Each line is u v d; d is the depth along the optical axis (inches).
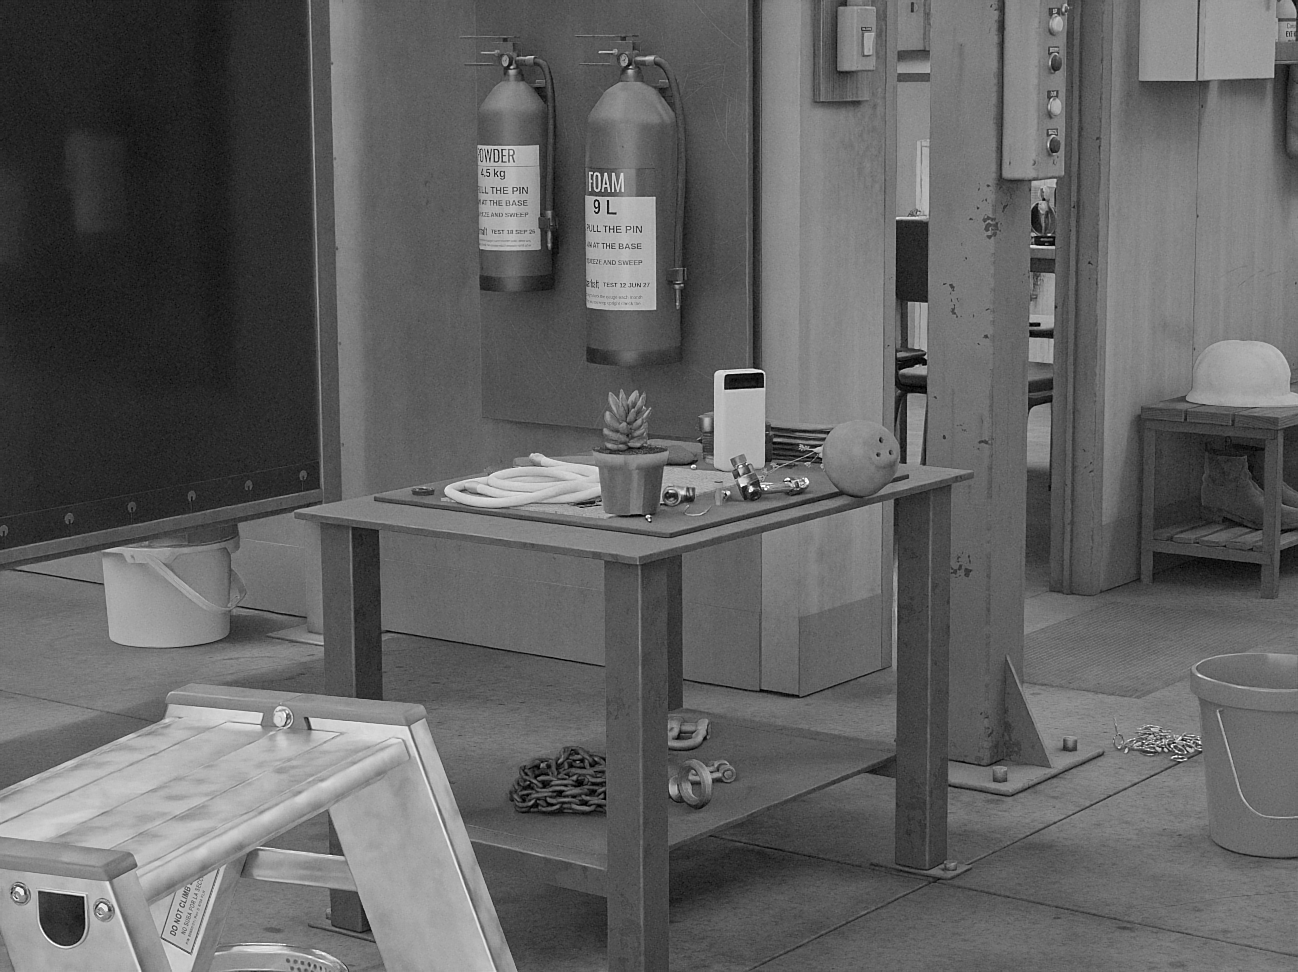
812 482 154.20
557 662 218.28
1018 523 184.34
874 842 168.48
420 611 227.44
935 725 160.81
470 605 223.97
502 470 151.89
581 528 141.77
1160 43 239.04
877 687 209.08
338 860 79.63
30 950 63.67
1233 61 241.56
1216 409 242.52
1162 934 150.74
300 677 213.67
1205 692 164.42
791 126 198.76
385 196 223.58
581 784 154.11
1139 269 244.44
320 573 226.82
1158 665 215.31
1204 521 253.50
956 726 184.92
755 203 201.59
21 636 229.29
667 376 205.23
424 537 226.13
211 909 80.12
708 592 209.13
